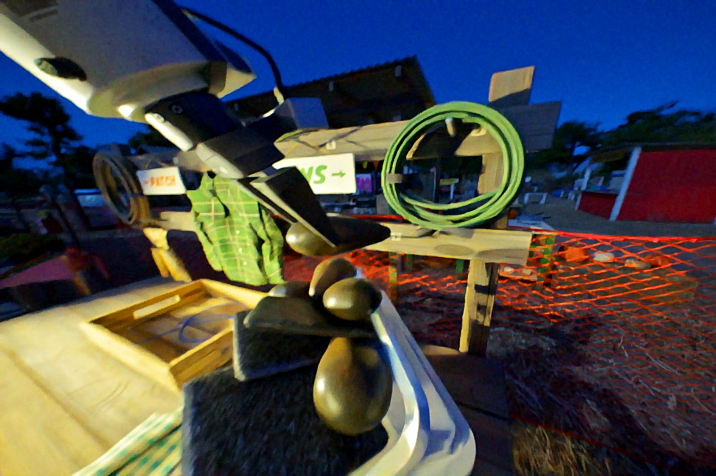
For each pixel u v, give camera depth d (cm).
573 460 86.3
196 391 18.2
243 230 66.5
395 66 173.6
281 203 15.2
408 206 42.9
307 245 21.6
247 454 14.6
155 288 95.9
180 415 41.8
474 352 55.8
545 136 35.0
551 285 225.8
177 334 64.2
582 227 495.0
